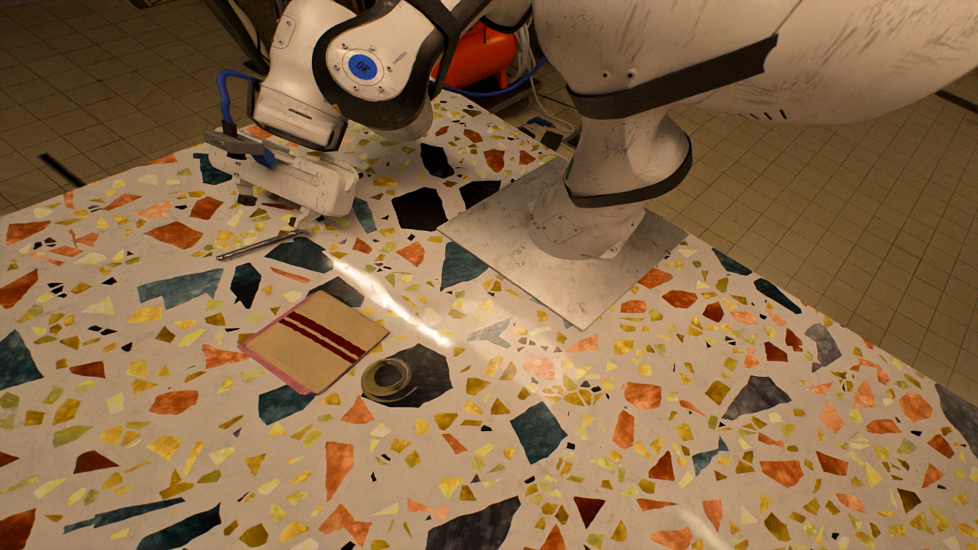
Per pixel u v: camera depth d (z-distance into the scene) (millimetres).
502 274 443
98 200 429
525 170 540
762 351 450
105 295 380
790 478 383
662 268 489
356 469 337
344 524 317
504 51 1280
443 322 414
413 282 432
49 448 315
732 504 364
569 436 375
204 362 363
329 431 349
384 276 431
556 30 162
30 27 1593
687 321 456
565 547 330
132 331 368
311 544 308
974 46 138
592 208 326
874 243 1643
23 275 379
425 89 279
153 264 402
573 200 322
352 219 462
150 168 459
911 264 1612
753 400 418
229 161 374
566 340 423
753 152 1835
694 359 433
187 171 464
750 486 375
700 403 409
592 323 437
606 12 146
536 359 408
